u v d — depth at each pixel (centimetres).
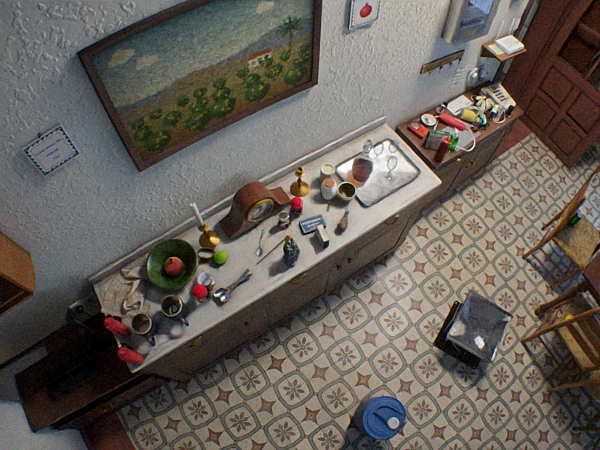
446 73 206.4
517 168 310.6
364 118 197.0
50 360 149.6
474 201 294.8
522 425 216.7
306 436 220.6
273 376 237.8
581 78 250.0
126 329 154.5
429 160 213.8
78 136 104.9
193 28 99.5
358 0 124.1
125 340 156.9
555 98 284.6
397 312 256.2
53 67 81.9
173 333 159.0
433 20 158.1
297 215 180.4
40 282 143.4
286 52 128.7
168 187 151.5
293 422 224.7
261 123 154.2
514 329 248.2
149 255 165.7
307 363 241.6
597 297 188.3
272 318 221.2
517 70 310.9
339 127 190.5
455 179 266.3
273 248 174.4
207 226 166.1
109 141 114.7
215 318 162.3
